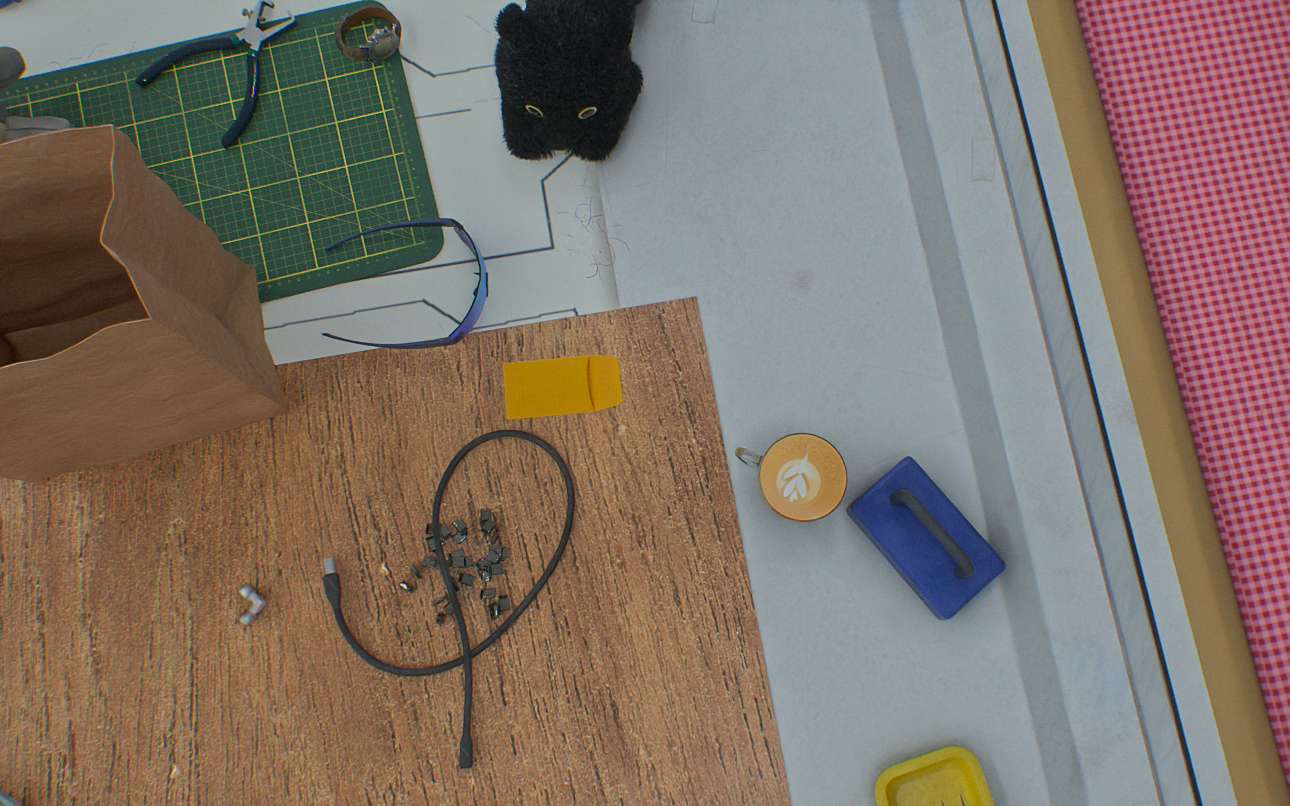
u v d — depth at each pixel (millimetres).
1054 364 1033
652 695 1188
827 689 1194
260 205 1286
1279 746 1187
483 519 1217
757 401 1257
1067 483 1246
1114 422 1262
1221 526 1234
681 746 1178
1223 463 1246
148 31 1331
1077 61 1351
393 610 1199
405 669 1181
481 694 1184
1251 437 1253
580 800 1164
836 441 1250
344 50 1308
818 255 1294
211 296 1130
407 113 1314
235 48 1322
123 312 1255
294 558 1208
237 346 1126
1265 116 1334
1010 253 1300
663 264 1287
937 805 1168
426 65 1330
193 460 1227
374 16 1335
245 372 1104
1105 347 1279
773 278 1287
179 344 956
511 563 1212
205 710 1174
